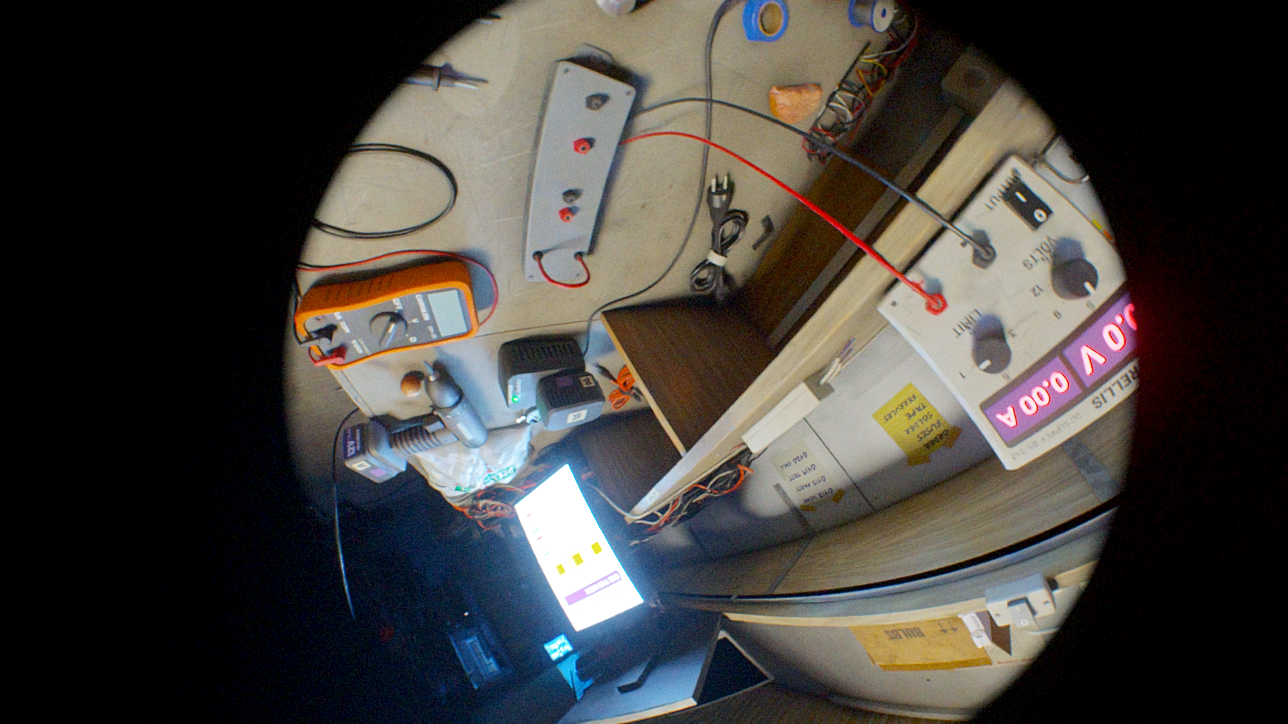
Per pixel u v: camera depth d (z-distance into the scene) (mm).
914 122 298
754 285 616
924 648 264
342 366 155
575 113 159
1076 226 66
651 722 1057
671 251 413
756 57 206
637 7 122
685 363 443
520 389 352
